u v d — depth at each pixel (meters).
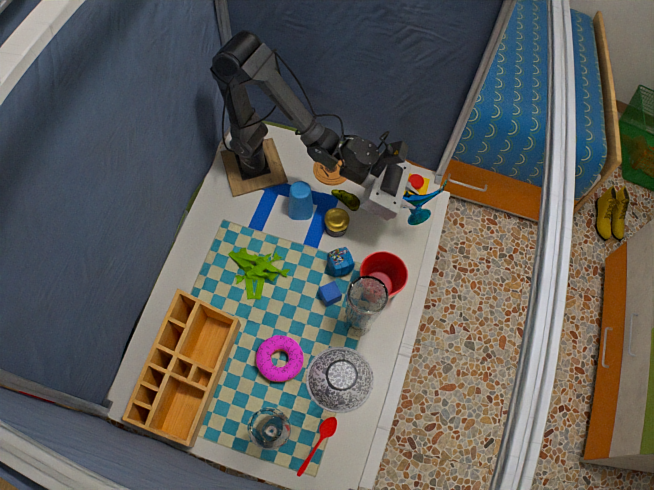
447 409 1.759
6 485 0.937
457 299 1.945
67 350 0.824
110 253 0.908
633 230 2.115
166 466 0.654
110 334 1.002
